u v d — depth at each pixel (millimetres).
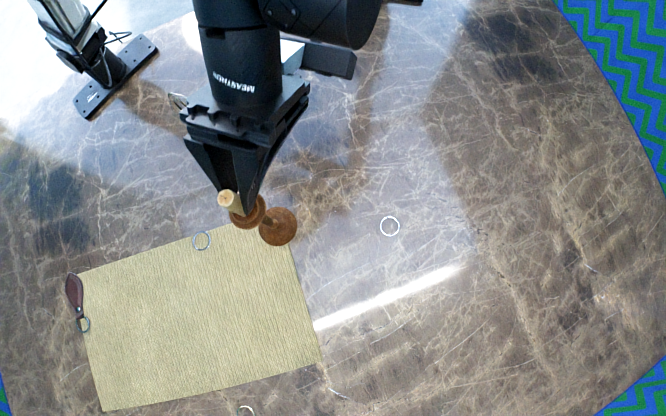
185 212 420
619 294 399
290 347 380
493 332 389
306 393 371
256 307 390
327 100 461
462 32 496
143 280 394
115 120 452
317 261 408
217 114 194
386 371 378
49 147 442
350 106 459
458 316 394
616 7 398
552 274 407
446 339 388
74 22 285
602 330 388
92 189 426
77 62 364
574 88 478
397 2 508
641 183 441
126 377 363
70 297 381
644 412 301
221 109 192
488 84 473
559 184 437
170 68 474
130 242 409
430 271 407
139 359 370
